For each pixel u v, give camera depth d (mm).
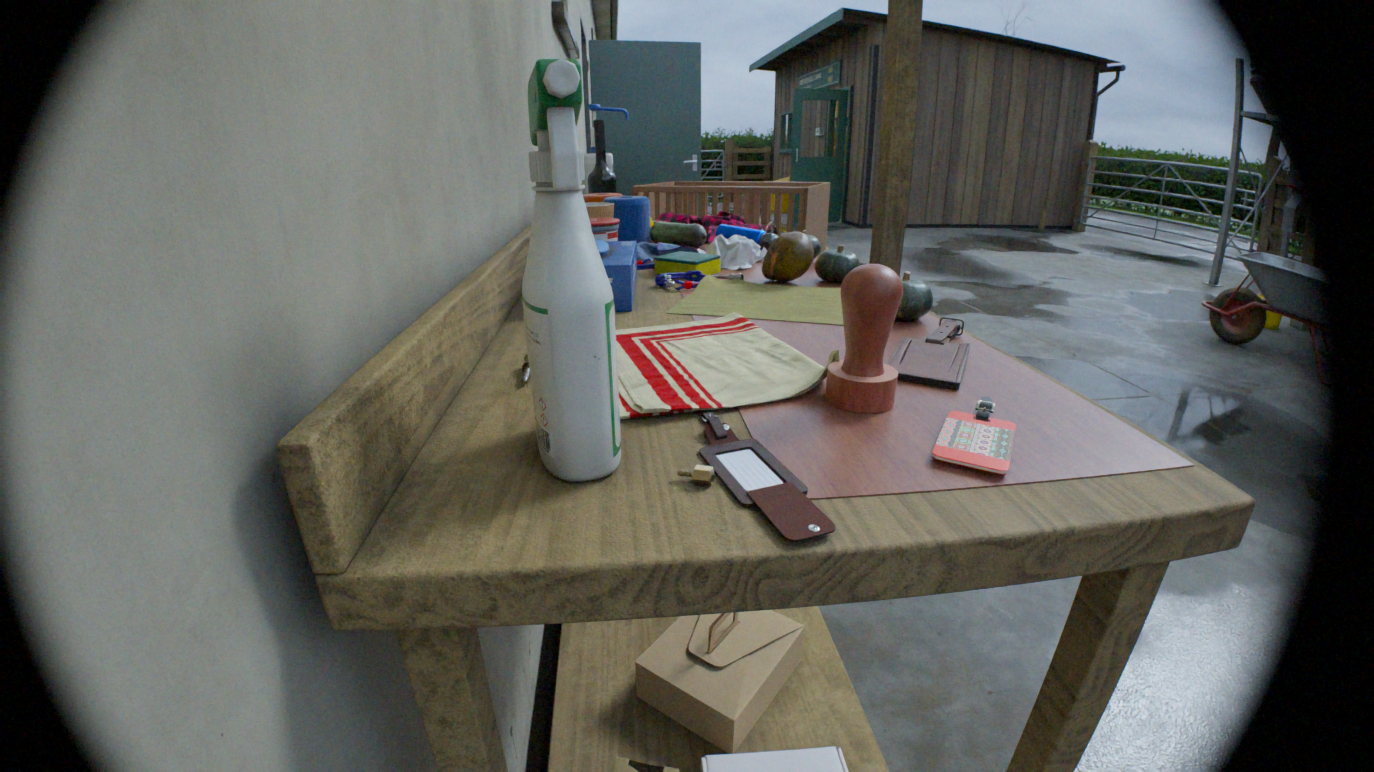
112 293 199
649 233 1393
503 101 1033
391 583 309
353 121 420
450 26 685
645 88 5031
